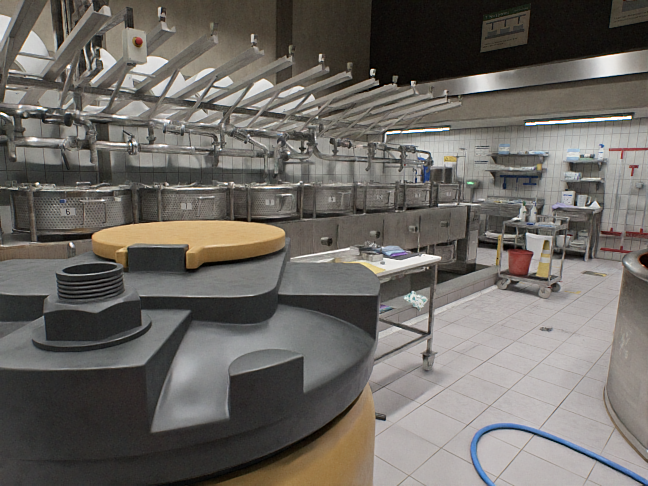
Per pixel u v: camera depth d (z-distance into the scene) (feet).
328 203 12.242
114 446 1.754
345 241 13.105
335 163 17.922
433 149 31.203
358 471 2.665
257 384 1.943
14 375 1.674
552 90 20.966
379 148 17.897
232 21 25.340
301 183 11.426
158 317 2.272
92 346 1.846
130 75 14.371
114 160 11.727
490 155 27.398
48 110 9.831
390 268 8.479
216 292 2.461
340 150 18.030
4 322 2.395
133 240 3.260
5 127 8.474
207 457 1.908
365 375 2.712
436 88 25.192
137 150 10.579
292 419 2.128
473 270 19.660
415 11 31.028
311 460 2.334
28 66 13.379
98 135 10.808
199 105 13.425
